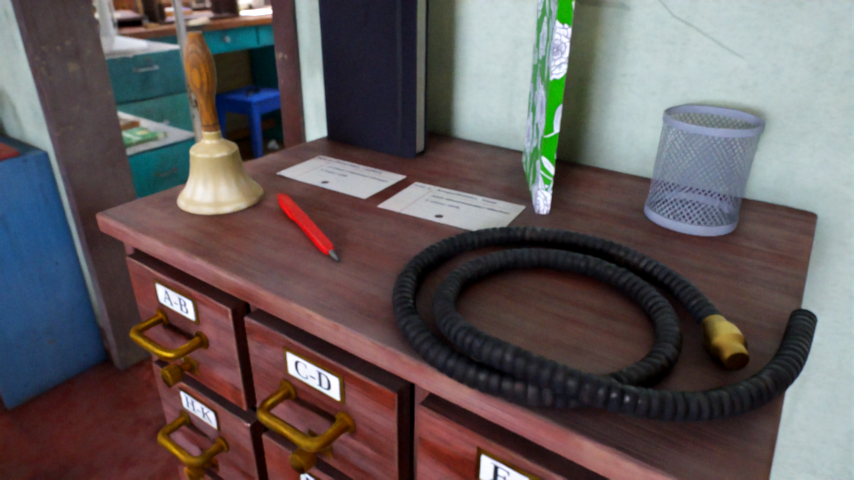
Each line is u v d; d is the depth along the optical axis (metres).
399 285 0.404
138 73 2.589
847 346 0.592
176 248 0.481
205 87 0.517
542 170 0.533
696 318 0.379
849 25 0.499
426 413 0.365
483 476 0.353
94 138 1.544
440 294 0.388
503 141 0.737
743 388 0.311
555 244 0.483
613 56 0.621
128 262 0.538
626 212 0.557
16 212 1.526
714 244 0.498
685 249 0.490
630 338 0.377
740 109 0.570
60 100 1.450
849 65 0.509
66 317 1.713
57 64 1.423
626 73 0.620
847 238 0.558
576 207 0.566
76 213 1.567
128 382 1.760
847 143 0.530
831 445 0.638
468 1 0.695
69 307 1.713
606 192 0.602
